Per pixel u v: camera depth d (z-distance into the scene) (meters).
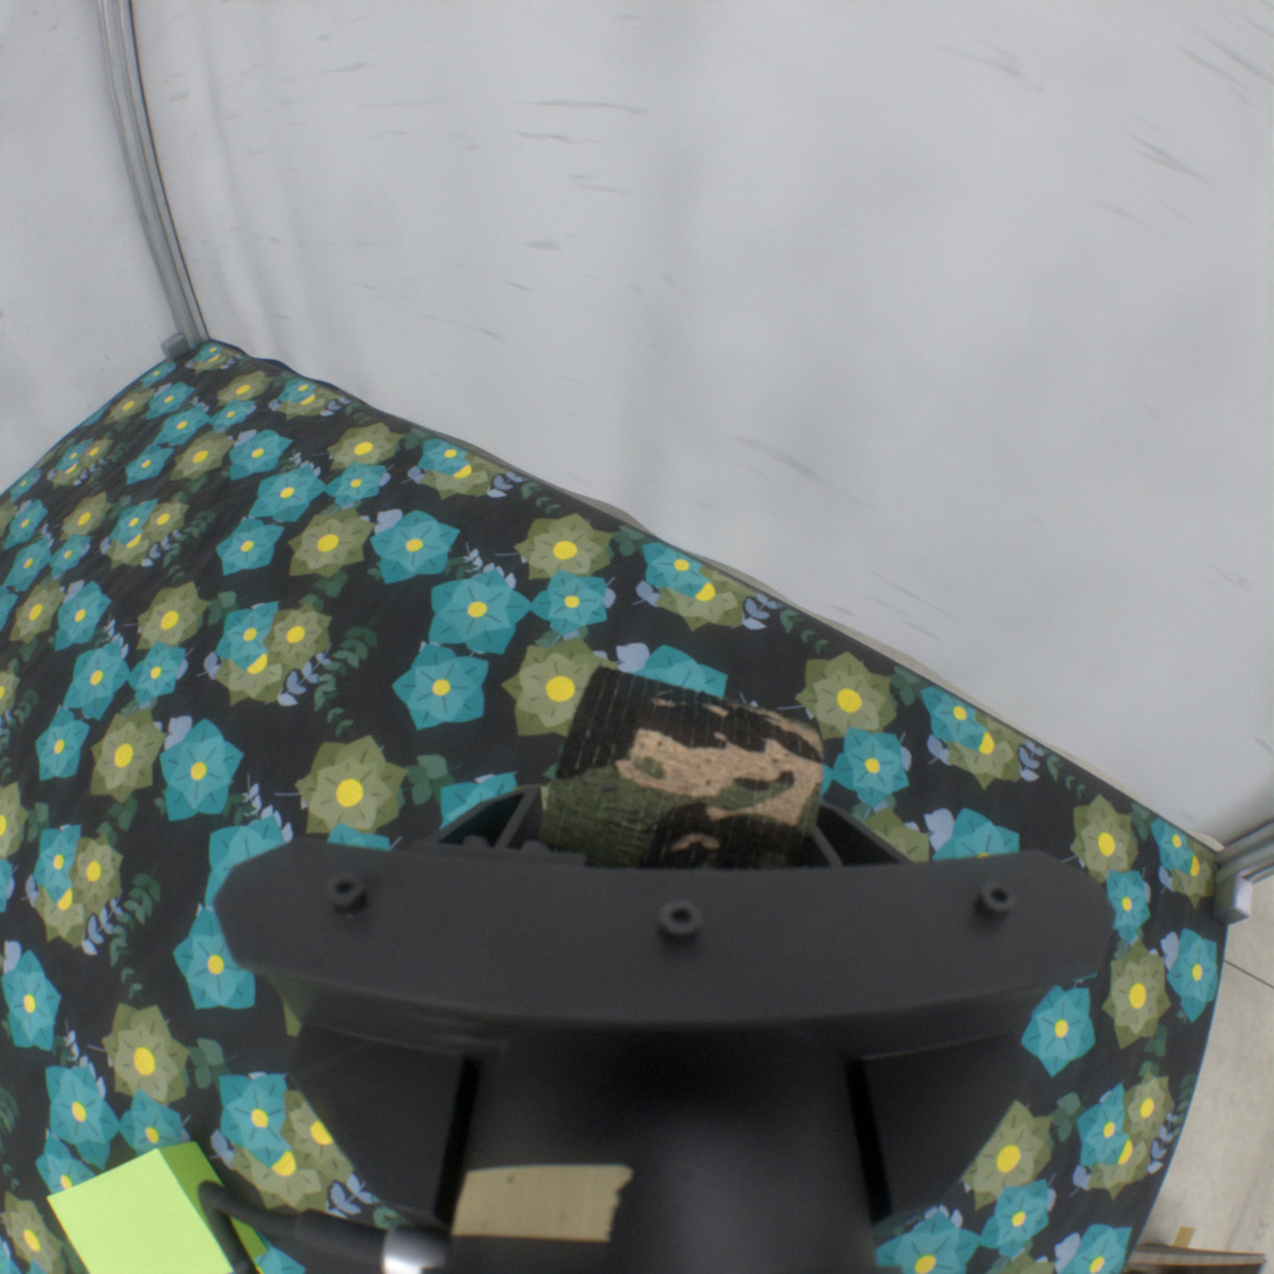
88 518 0.451
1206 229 0.139
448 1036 0.072
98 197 0.394
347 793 0.340
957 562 0.347
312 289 0.470
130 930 0.268
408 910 0.062
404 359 0.477
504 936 0.060
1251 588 0.226
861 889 0.067
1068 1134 0.235
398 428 0.530
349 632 0.404
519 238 0.333
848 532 0.374
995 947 0.057
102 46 0.256
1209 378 0.180
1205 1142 0.676
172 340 0.595
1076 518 0.275
